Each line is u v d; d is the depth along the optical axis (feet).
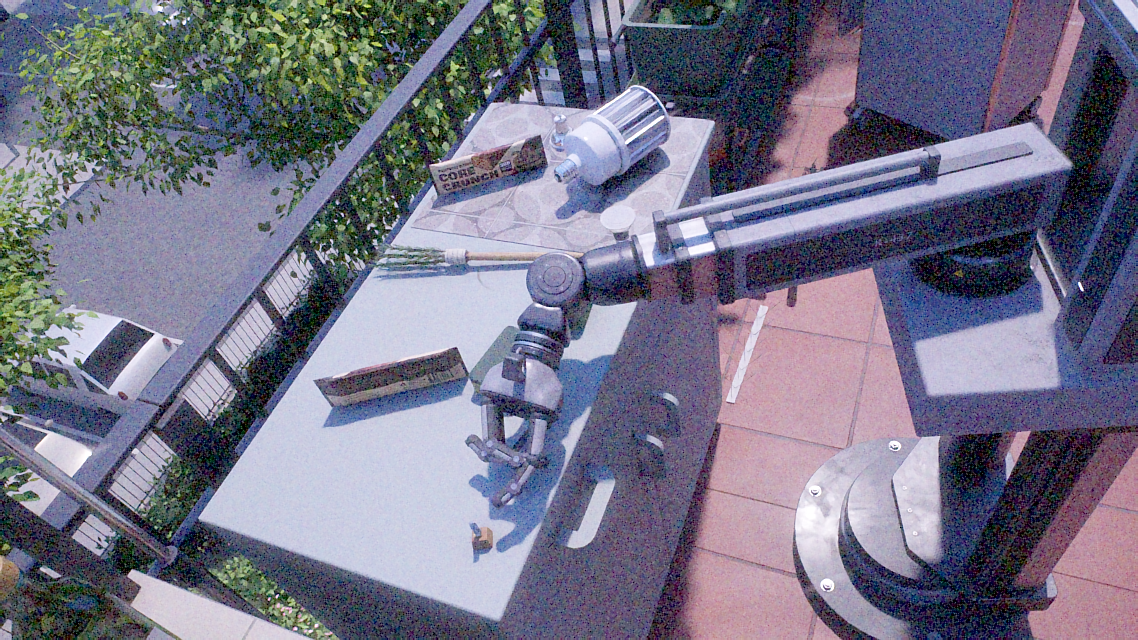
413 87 4.372
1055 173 2.875
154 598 2.811
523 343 2.946
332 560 2.945
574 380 3.303
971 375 2.967
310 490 3.162
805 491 5.707
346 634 4.058
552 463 3.062
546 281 2.982
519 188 4.169
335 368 3.565
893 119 8.441
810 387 6.450
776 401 6.417
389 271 3.924
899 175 2.965
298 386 3.531
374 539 2.974
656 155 4.161
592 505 3.271
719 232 2.929
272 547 3.059
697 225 3.019
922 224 2.950
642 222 3.847
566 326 2.966
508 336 3.377
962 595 4.753
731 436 6.277
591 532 3.194
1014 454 5.789
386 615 3.336
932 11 6.958
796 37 8.876
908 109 7.795
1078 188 3.442
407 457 3.189
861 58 7.844
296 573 3.336
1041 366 2.942
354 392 3.322
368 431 3.306
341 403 3.381
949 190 2.886
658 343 4.147
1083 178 3.418
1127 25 2.710
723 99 6.471
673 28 6.141
